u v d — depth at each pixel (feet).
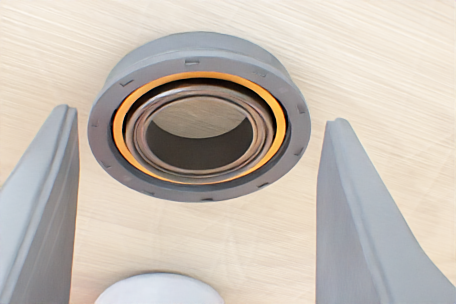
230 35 0.376
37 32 0.371
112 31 0.373
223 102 0.379
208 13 0.367
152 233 0.505
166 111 0.417
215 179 0.423
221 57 0.356
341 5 0.366
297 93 0.376
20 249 0.274
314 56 0.391
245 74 0.365
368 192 0.311
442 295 0.266
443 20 0.376
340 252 0.320
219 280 0.555
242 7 0.365
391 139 0.443
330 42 0.384
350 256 0.304
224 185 0.434
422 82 0.408
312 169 0.461
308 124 0.394
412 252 0.283
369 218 0.298
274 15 0.369
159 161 0.411
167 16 0.367
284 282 0.561
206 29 0.374
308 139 0.403
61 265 0.335
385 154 0.453
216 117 0.422
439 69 0.402
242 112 0.385
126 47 0.381
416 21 0.376
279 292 0.571
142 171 0.425
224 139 0.428
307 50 0.387
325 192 0.354
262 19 0.371
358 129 0.435
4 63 0.385
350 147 0.336
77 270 0.536
